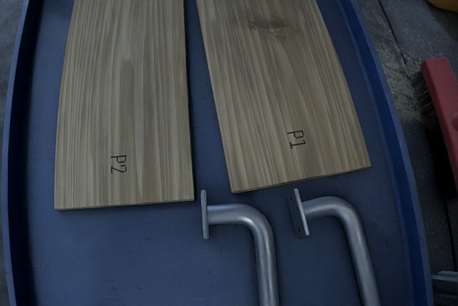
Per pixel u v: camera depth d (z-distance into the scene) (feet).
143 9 1.528
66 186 1.324
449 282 1.384
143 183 1.332
